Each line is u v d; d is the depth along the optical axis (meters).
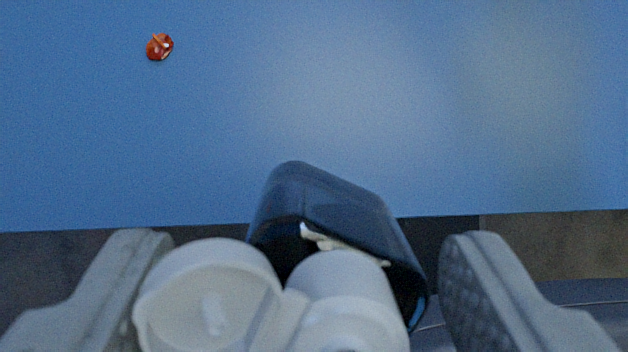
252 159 0.406
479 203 0.423
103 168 0.397
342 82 0.406
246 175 0.406
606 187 0.430
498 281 0.081
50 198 0.396
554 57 0.417
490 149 0.420
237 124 0.402
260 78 0.401
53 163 0.394
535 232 1.290
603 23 0.418
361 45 0.404
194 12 0.392
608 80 0.422
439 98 0.413
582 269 1.308
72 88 0.390
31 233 1.195
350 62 0.405
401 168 0.415
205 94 0.398
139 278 0.079
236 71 0.399
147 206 0.402
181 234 1.222
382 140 0.412
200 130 0.400
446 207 0.421
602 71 0.421
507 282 0.080
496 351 0.074
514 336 0.069
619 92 0.424
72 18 0.386
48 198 0.396
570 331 0.069
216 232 1.228
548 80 0.419
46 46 0.386
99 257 0.083
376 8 0.403
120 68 0.392
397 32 0.406
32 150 0.392
